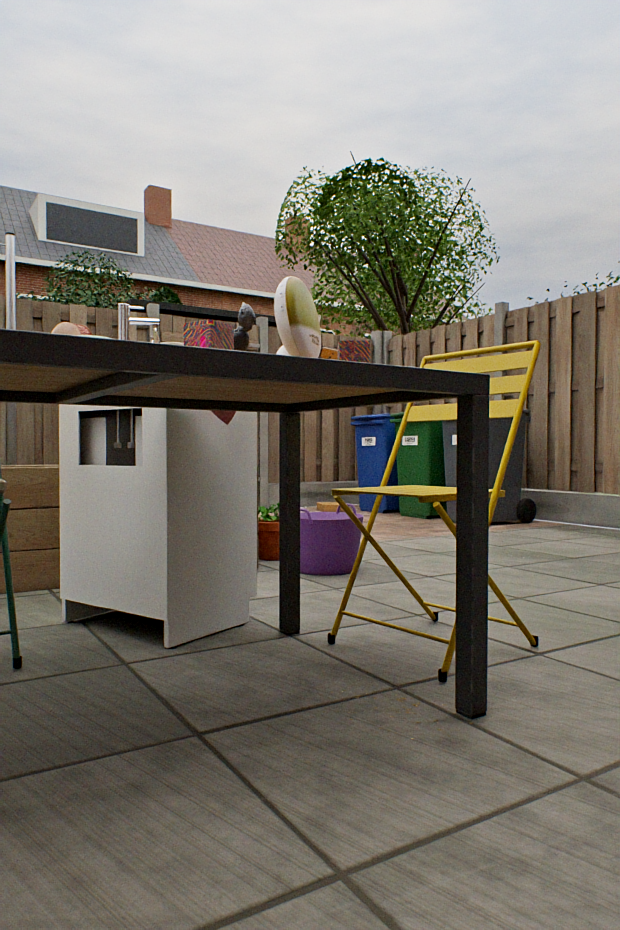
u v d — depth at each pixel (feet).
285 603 6.625
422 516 18.191
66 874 2.874
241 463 6.936
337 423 22.815
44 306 17.699
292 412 6.603
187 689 5.113
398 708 4.755
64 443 6.961
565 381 17.116
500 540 13.762
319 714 4.645
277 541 11.086
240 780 3.700
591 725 4.460
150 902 2.697
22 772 3.793
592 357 16.436
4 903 2.690
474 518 4.515
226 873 2.883
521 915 2.629
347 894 2.756
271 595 8.465
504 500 16.648
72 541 6.908
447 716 4.612
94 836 3.159
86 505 6.762
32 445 17.607
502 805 3.447
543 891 2.774
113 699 4.912
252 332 20.938
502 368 6.235
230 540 6.810
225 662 5.768
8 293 11.870
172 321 19.603
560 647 6.226
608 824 3.278
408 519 18.023
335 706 4.792
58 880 2.834
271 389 5.115
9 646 6.234
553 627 6.939
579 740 4.226
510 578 9.630
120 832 3.192
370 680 5.326
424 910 2.656
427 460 17.919
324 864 2.947
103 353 3.133
